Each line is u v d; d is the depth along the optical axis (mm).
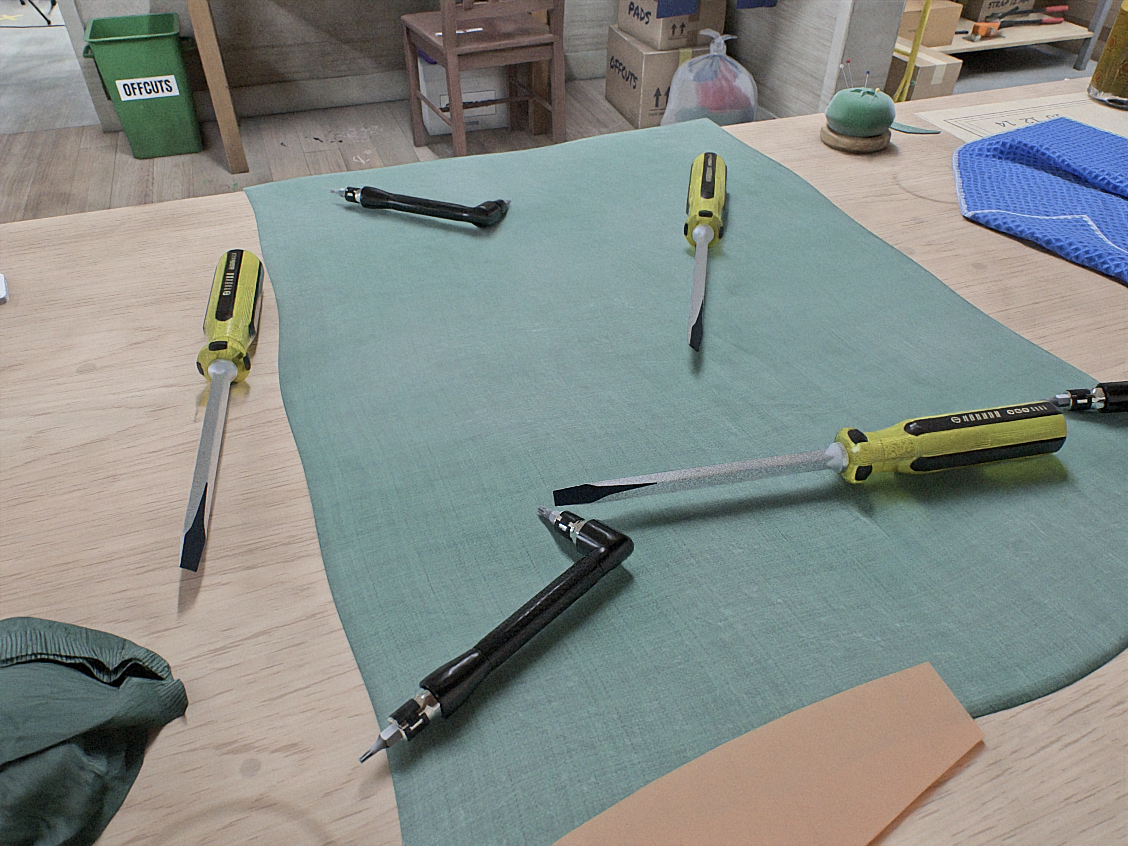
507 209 676
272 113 3353
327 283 582
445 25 2485
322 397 482
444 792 303
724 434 460
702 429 463
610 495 401
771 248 629
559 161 754
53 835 280
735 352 522
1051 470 440
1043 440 427
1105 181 703
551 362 511
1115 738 322
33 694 298
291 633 356
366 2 3240
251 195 692
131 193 2770
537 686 337
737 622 362
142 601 368
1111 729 325
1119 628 362
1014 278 598
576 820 295
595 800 301
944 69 2979
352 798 301
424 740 318
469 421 467
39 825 281
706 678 340
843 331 541
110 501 416
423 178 722
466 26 2735
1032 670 345
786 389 492
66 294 568
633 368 507
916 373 506
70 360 509
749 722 325
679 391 490
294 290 574
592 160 756
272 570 383
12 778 279
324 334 533
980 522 410
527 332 537
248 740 318
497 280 588
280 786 304
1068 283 593
